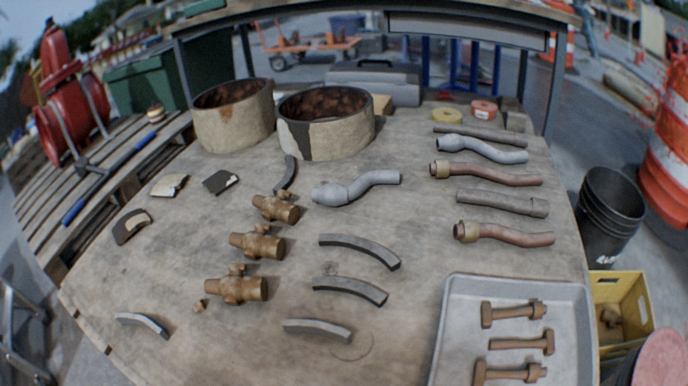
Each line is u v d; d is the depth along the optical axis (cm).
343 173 77.3
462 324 42.1
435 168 70.2
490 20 84.2
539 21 73.7
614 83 245.2
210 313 47.5
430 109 139.7
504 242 54.3
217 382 37.0
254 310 48.1
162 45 161.8
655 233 87.6
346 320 45.8
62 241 61.4
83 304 46.1
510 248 52.9
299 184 75.3
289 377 38.2
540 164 73.3
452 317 43.4
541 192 64.3
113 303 47.6
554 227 54.9
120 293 49.9
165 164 115.8
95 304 46.7
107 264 56.5
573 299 39.0
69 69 87.6
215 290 47.9
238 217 67.5
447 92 148.8
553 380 29.9
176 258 58.2
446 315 43.7
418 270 52.2
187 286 52.3
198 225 66.2
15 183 142.8
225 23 111.4
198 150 95.9
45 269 52.7
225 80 188.0
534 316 37.8
